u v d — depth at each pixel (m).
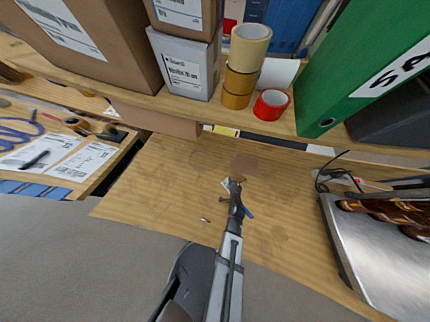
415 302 0.515
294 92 0.419
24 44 1.550
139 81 0.350
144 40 0.322
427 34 0.178
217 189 0.743
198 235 0.617
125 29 0.278
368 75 0.208
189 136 0.536
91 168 0.778
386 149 0.315
